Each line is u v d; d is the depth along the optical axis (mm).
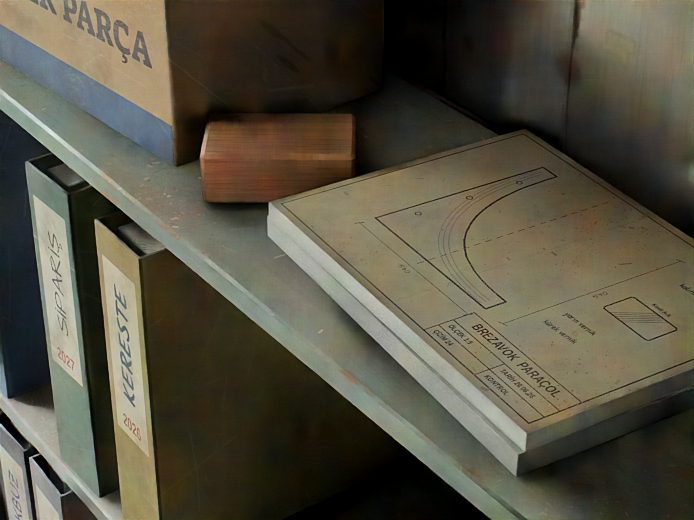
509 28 1188
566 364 911
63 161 1220
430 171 1109
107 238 1207
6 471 1627
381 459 1437
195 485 1311
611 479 869
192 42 1134
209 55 1150
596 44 1114
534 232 1038
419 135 1221
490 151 1135
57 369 1395
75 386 1373
